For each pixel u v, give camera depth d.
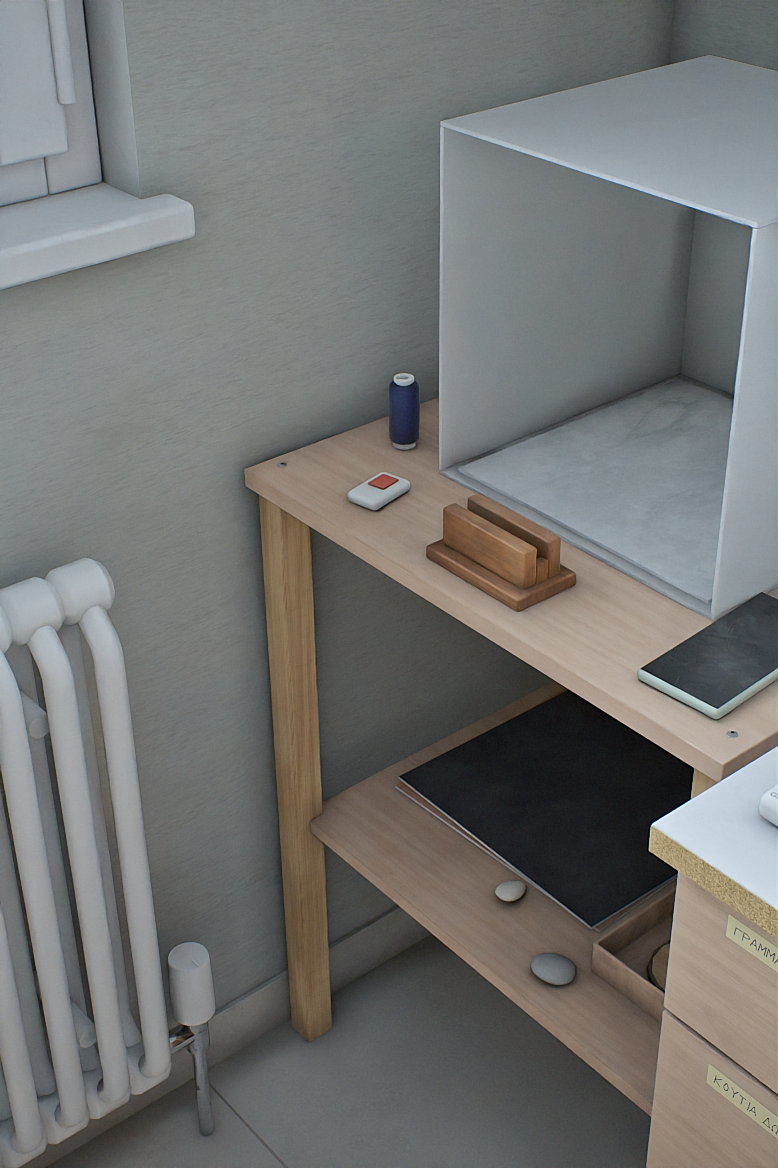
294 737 1.580
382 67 1.380
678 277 1.533
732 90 1.335
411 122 1.425
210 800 1.612
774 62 1.511
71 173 1.292
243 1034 1.790
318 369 1.473
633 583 1.269
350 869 1.806
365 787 1.692
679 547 1.301
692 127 1.245
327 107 1.360
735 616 1.208
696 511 1.351
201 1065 1.641
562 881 1.555
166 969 1.673
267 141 1.334
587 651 1.188
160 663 1.494
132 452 1.374
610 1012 1.421
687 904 1.011
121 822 1.368
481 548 1.261
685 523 1.334
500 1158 1.669
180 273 1.332
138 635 1.462
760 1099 1.021
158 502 1.415
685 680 1.137
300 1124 1.709
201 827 1.620
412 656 1.725
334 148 1.382
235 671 1.561
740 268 1.491
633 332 1.523
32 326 1.262
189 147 1.288
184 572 1.467
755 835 0.981
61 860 1.441
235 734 1.597
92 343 1.304
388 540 1.331
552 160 1.185
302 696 1.563
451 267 1.335
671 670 1.148
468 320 1.373
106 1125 1.702
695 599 1.240
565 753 1.726
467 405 1.415
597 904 1.527
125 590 1.431
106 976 1.426
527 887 1.559
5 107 1.209
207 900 1.671
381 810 1.660
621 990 1.436
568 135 1.230
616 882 1.553
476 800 1.660
